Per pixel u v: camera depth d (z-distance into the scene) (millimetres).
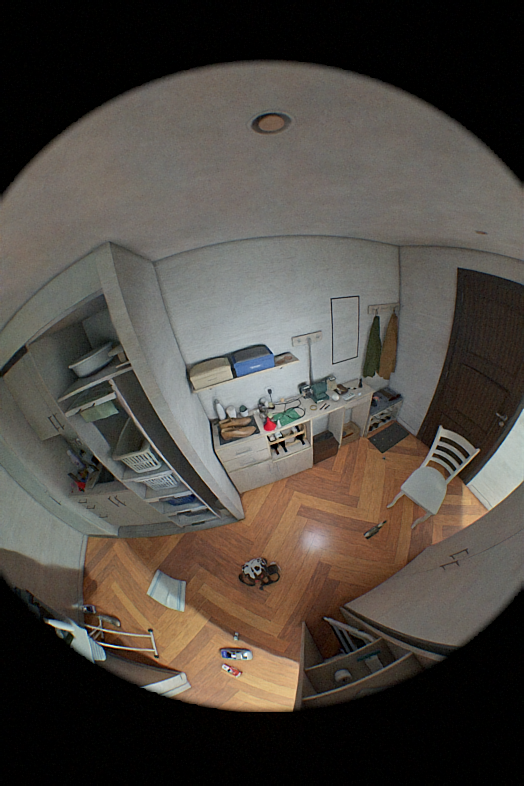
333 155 217
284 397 1976
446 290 1157
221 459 1597
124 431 1228
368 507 1542
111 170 114
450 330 1281
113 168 112
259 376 1764
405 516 1309
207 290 1266
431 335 1542
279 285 1404
